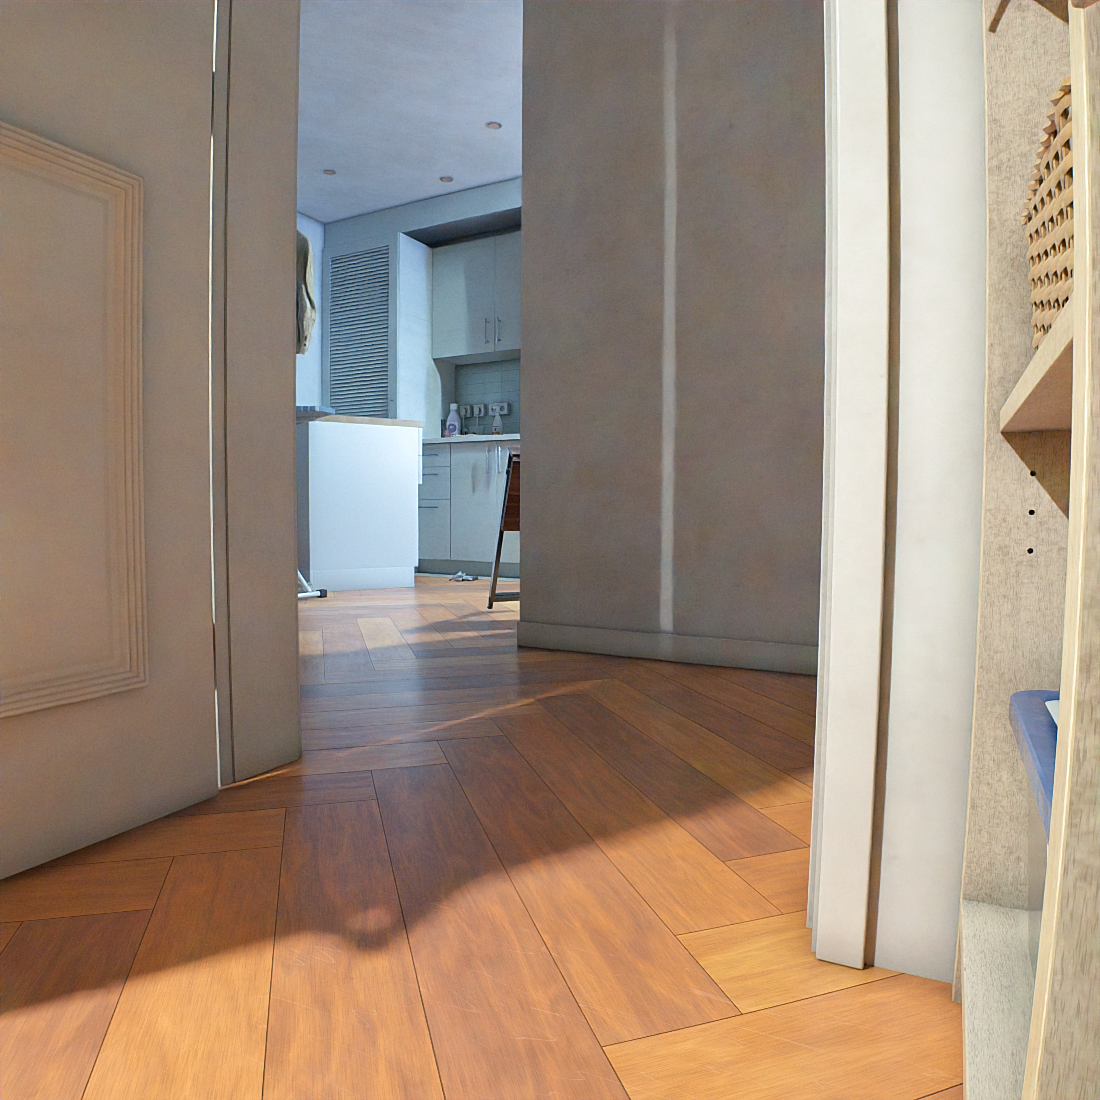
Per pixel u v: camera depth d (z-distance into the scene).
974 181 0.634
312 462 3.866
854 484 0.682
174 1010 0.630
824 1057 0.581
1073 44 0.198
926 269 0.656
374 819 1.055
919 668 0.676
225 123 1.123
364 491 4.027
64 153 0.852
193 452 1.059
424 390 5.172
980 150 0.630
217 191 1.118
